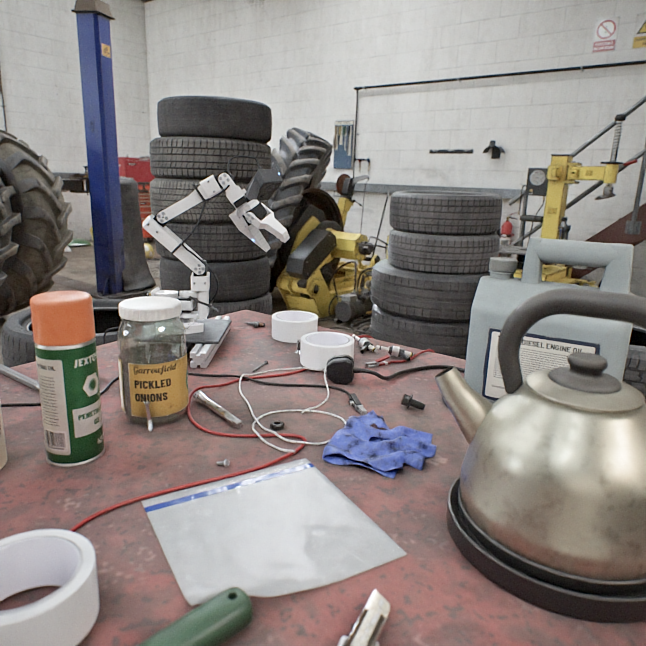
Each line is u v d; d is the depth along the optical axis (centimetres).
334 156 735.8
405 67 650.4
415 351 110.7
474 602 45.1
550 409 46.6
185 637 37.9
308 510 56.8
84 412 62.8
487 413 52.9
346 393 87.6
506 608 44.6
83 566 40.8
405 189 668.9
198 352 97.9
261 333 119.8
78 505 56.4
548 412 46.6
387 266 255.5
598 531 42.8
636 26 498.6
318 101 740.1
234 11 807.2
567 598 43.4
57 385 60.8
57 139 864.8
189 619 39.2
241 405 82.1
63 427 62.1
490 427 50.4
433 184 654.8
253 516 55.5
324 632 41.7
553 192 464.2
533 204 585.2
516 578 45.3
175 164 255.7
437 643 41.0
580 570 43.6
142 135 978.1
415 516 56.4
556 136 558.6
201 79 878.7
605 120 528.1
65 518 54.2
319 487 61.1
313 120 751.2
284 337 113.7
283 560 49.3
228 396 85.3
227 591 41.8
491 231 243.3
